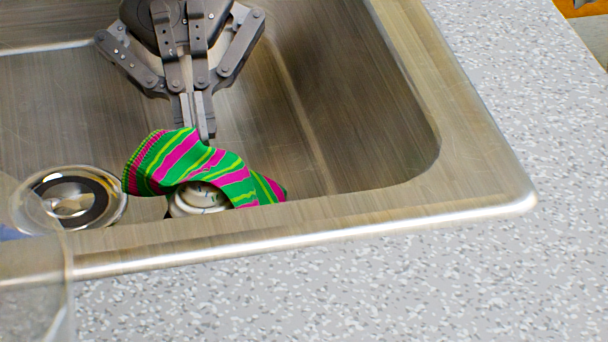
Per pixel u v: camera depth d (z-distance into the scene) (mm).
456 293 656
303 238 681
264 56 1128
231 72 904
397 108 827
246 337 628
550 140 761
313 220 694
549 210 710
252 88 1089
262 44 1143
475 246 685
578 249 685
